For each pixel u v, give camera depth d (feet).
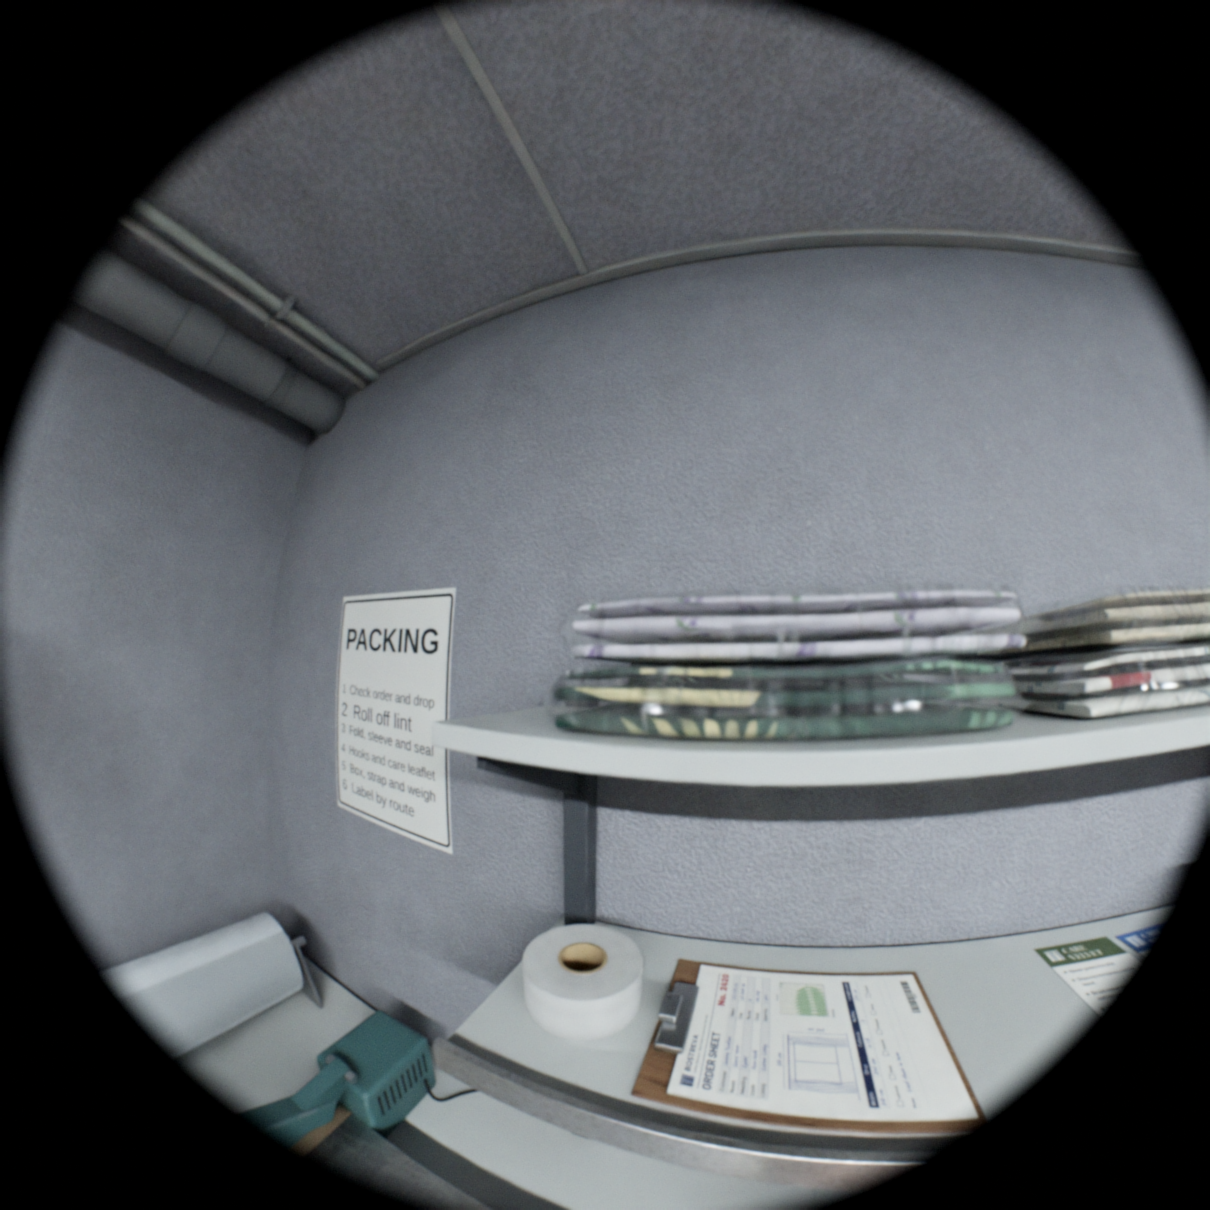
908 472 1.231
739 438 1.474
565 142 1.073
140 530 1.495
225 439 1.995
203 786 1.783
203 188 0.823
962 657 1.083
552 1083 0.556
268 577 2.439
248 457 2.196
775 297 1.514
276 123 0.704
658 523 1.530
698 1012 0.785
